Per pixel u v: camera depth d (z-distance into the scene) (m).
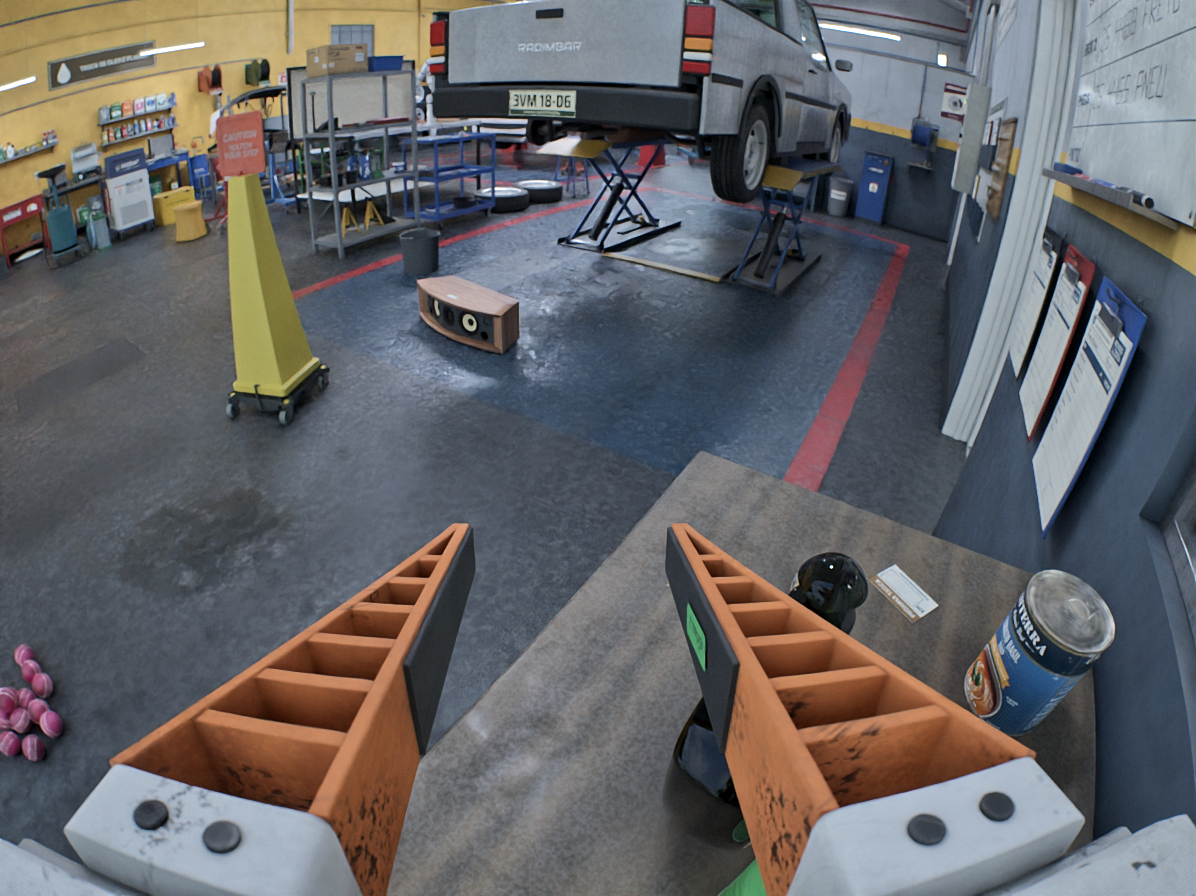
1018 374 1.097
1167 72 0.422
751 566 0.533
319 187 4.153
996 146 2.290
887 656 0.441
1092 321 0.666
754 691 0.074
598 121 2.467
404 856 0.292
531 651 0.443
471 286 3.133
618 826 0.324
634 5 2.120
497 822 0.321
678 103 2.224
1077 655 0.303
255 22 7.695
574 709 0.400
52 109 5.273
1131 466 0.496
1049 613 0.336
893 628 0.467
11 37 4.042
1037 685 0.330
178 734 0.054
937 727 0.063
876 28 10.414
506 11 2.416
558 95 2.479
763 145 3.112
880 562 0.538
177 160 7.250
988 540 1.057
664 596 0.499
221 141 1.822
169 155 7.062
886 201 6.909
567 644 0.451
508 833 0.315
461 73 2.723
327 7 8.777
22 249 5.739
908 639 0.455
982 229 2.674
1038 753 0.342
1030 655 0.333
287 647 0.078
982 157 2.964
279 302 2.197
